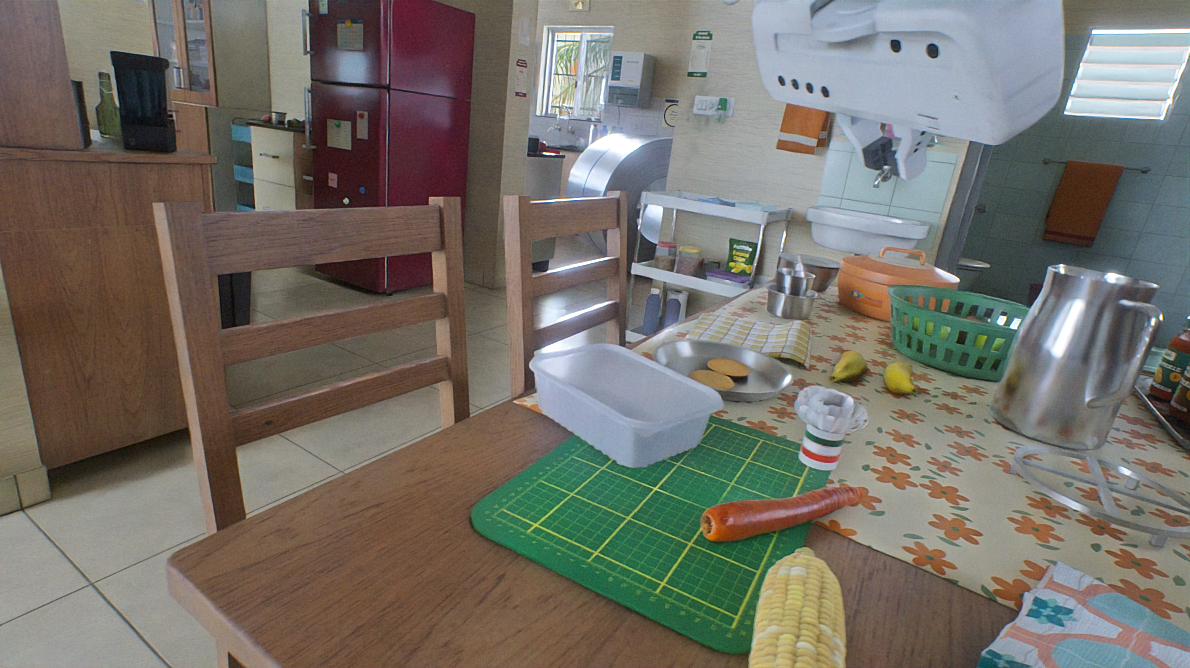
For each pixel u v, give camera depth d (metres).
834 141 2.605
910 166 0.383
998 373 0.847
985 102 0.287
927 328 0.935
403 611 0.346
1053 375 0.654
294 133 3.842
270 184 4.102
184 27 4.444
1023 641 0.359
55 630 1.147
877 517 0.492
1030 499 0.548
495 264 3.807
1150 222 4.249
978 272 4.241
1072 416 0.652
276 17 4.494
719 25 2.771
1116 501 0.563
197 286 0.699
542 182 4.137
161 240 0.685
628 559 0.407
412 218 0.938
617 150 4.496
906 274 1.094
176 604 1.232
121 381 1.580
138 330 1.583
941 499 0.531
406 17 3.049
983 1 0.270
